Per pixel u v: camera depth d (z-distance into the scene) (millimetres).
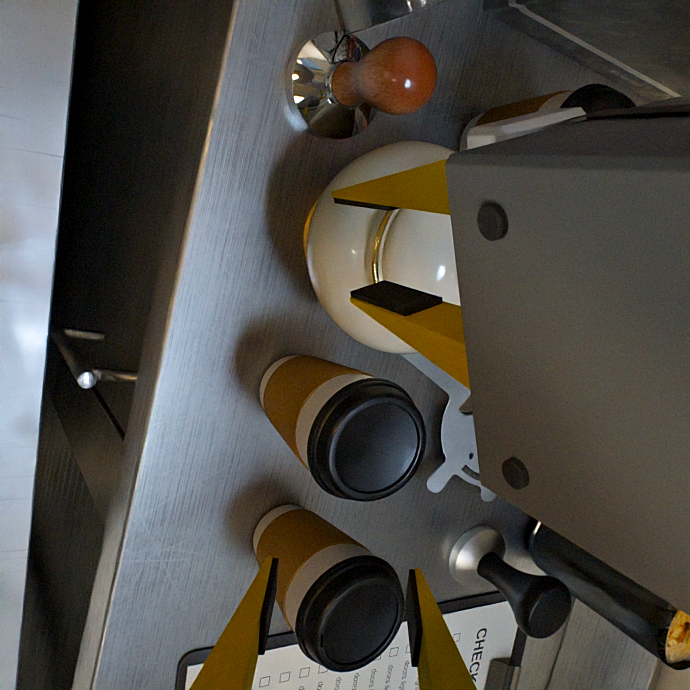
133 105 625
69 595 596
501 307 119
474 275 123
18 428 465
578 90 370
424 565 536
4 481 469
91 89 827
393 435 352
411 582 229
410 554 526
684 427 93
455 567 542
